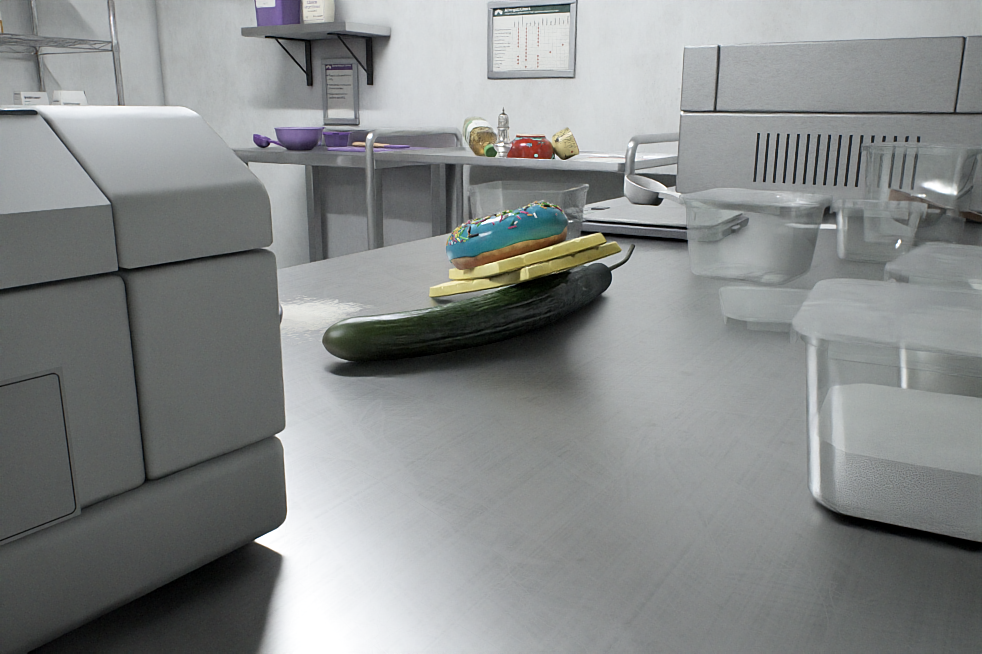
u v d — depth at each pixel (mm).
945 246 910
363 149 2752
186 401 237
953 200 1103
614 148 2633
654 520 299
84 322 209
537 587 257
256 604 247
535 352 504
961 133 1082
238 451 259
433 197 2942
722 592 255
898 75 1106
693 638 232
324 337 474
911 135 1113
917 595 254
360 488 322
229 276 243
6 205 193
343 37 3065
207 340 240
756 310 613
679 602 249
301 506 308
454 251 578
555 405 414
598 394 430
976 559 274
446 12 2848
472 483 327
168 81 3649
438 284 696
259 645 228
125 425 223
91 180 214
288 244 3476
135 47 3538
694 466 344
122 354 219
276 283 258
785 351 510
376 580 260
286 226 3460
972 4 2063
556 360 488
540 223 563
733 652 226
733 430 383
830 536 288
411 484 326
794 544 283
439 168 2905
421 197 3067
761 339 536
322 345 516
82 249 207
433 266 775
